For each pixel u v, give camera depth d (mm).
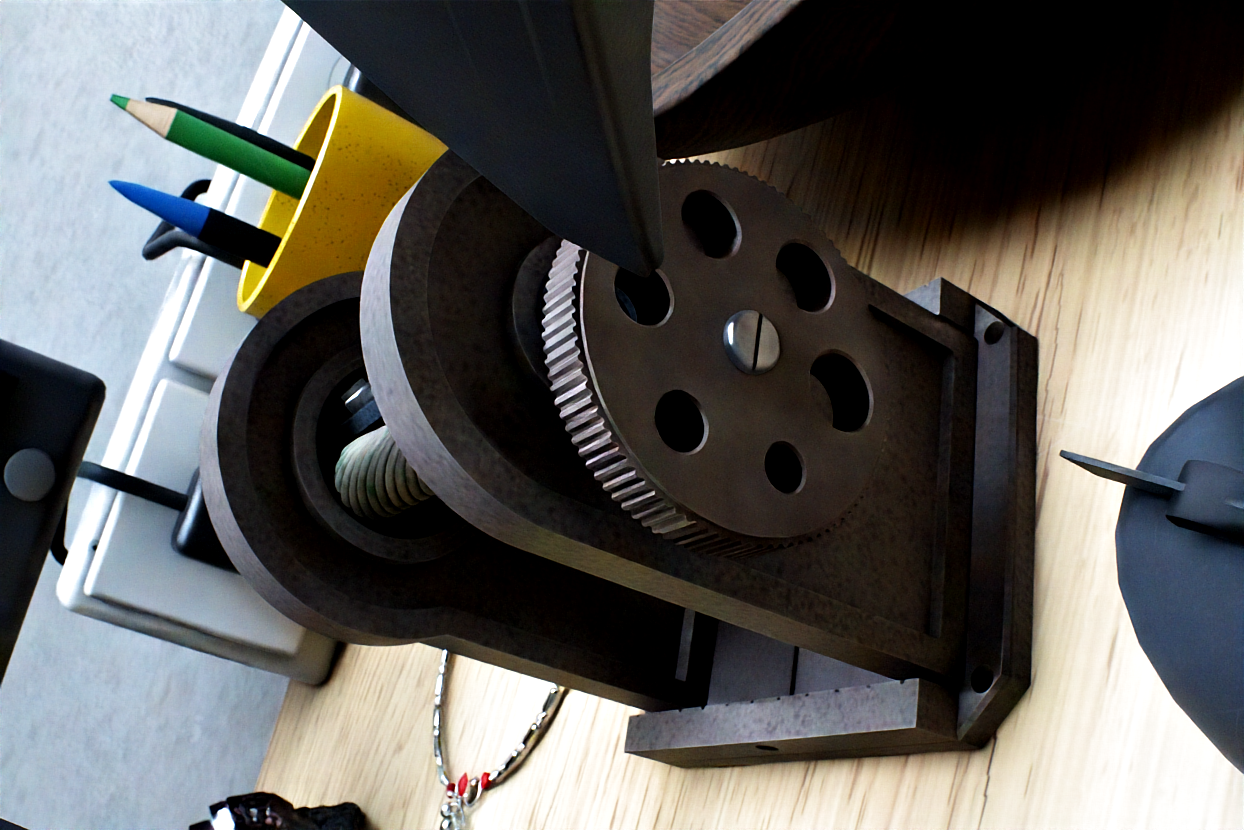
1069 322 192
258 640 433
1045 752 165
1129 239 186
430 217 146
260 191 443
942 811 177
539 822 280
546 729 294
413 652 390
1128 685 157
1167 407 168
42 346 484
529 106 90
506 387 148
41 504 283
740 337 151
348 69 455
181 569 420
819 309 167
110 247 500
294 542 197
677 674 232
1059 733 164
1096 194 196
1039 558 180
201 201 521
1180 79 188
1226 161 174
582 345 140
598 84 82
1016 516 181
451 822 312
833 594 169
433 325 145
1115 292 185
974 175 227
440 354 144
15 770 468
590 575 228
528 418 149
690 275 152
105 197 500
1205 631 121
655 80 192
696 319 151
